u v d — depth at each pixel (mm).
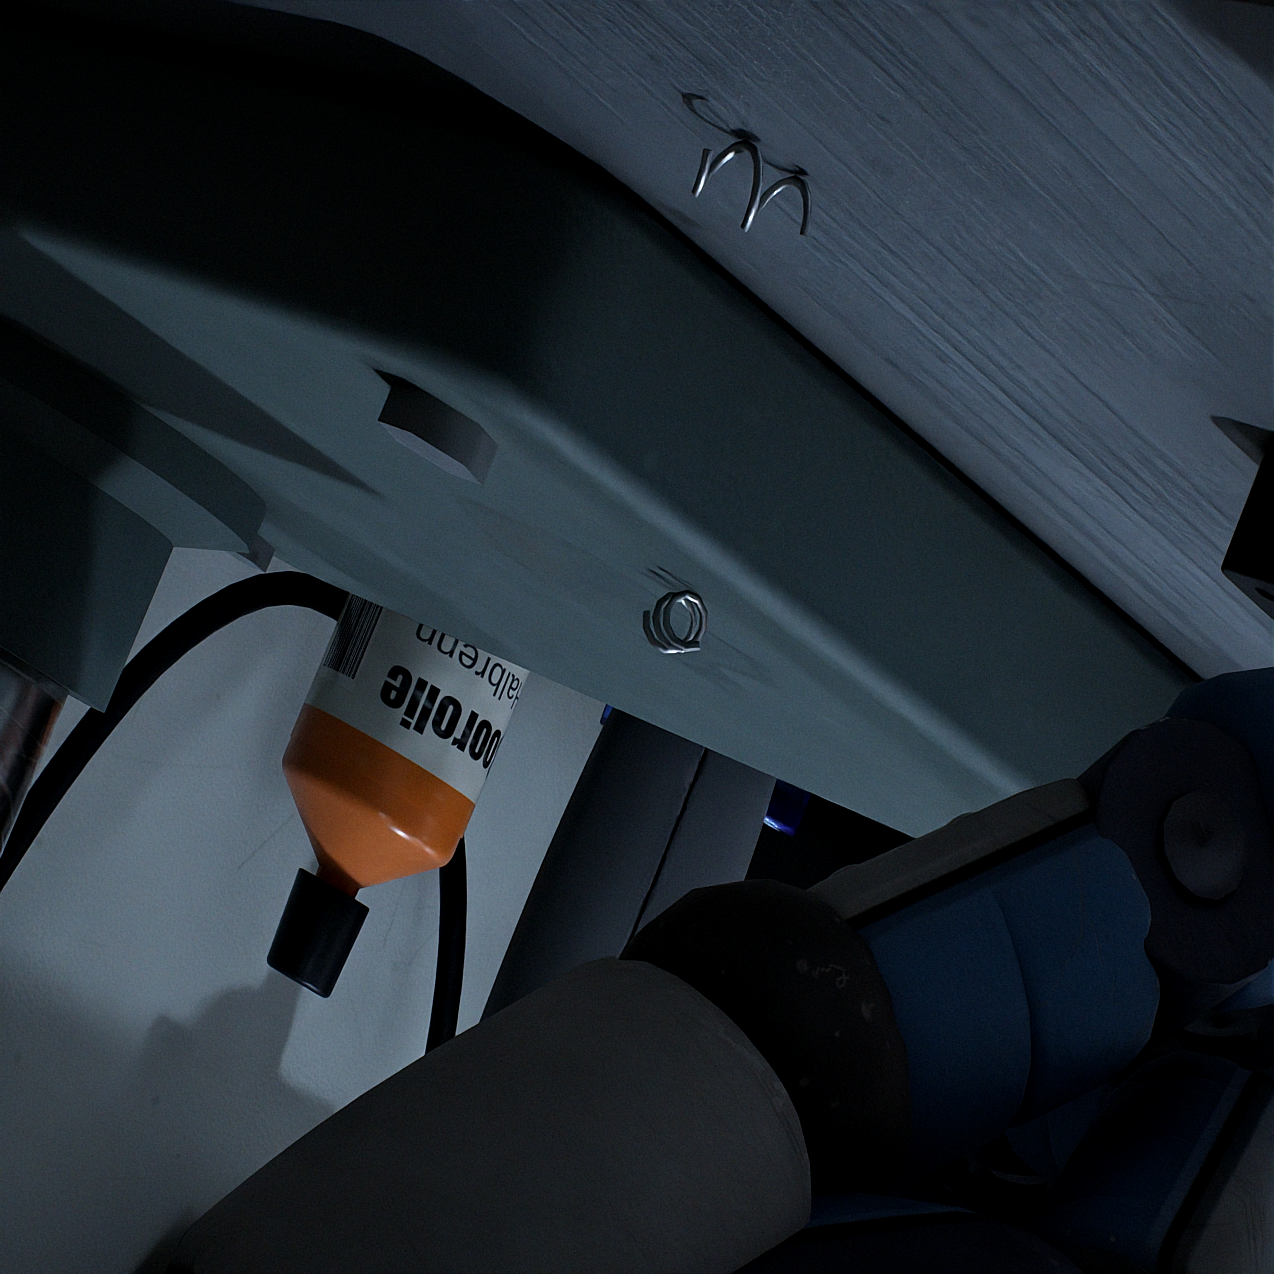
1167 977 199
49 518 651
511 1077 177
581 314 442
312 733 812
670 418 453
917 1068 190
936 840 196
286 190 471
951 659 493
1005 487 485
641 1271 172
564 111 427
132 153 503
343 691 811
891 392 470
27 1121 860
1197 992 200
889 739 516
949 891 194
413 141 453
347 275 453
